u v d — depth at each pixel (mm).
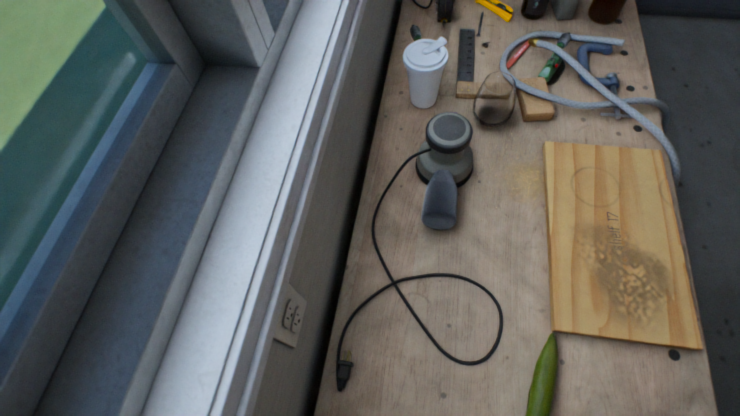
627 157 792
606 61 942
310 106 501
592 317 655
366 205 817
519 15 1046
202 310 383
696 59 2069
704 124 1874
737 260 1560
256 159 463
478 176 825
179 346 368
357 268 755
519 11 1053
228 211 433
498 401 627
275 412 516
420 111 921
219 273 399
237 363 364
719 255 1576
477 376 647
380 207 812
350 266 758
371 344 687
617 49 958
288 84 516
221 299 386
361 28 747
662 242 704
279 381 518
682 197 1709
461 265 738
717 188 1713
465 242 759
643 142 827
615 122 857
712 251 1586
